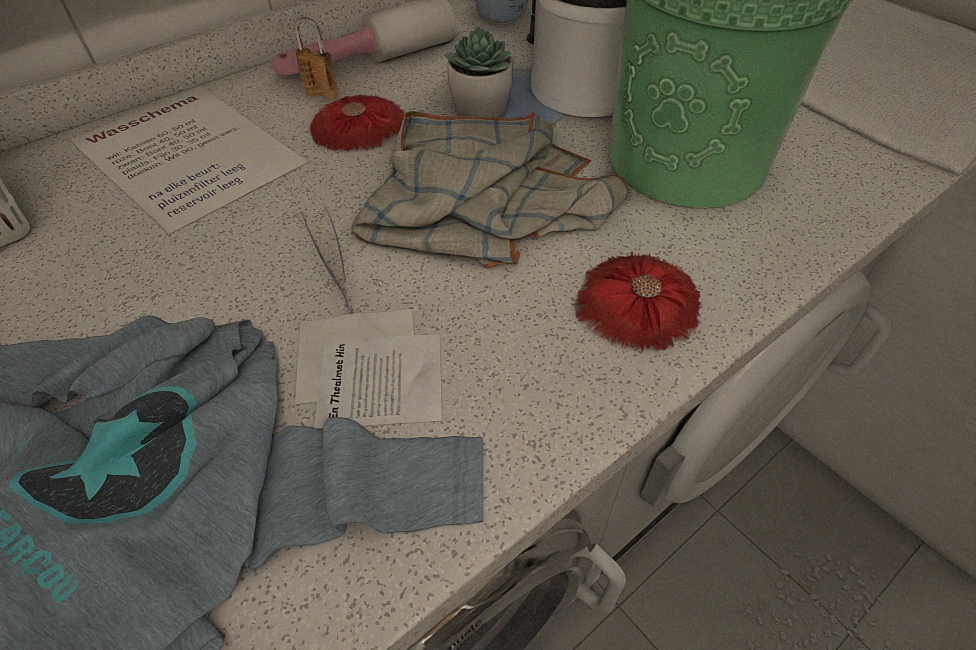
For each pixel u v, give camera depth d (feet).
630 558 4.059
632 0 1.594
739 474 4.437
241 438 1.314
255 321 1.581
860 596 3.888
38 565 1.128
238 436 1.320
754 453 4.544
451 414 1.398
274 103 2.253
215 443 1.274
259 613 1.130
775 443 4.596
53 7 1.960
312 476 1.283
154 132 2.131
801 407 4.389
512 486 1.285
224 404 1.307
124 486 1.157
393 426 1.379
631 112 1.758
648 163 1.808
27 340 1.547
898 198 1.877
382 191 1.788
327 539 1.210
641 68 1.648
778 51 1.470
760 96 1.565
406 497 1.264
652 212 1.845
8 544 1.110
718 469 3.306
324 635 1.105
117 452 1.170
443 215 1.735
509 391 1.437
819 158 2.011
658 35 1.545
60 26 2.000
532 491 1.278
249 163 2.013
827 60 2.397
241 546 1.156
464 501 1.257
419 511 1.244
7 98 1.985
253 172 1.981
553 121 2.164
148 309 1.610
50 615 1.098
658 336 1.508
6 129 2.033
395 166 1.825
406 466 1.308
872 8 2.677
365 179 1.959
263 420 1.338
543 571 2.036
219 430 1.284
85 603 1.116
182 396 1.273
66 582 1.132
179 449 1.225
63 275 1.693
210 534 1.183
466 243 1.677
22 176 1.980
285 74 2.259
